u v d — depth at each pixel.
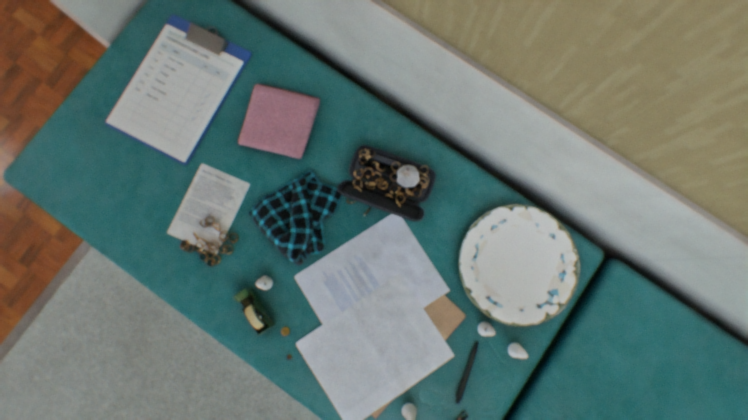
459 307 0.981
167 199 1.016
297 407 1.634
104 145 1.034
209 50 1.060
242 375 1.651
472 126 0.944
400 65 0.902
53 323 1.678
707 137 0.557
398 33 0.793
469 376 0.961
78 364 1.657
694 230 0.754
